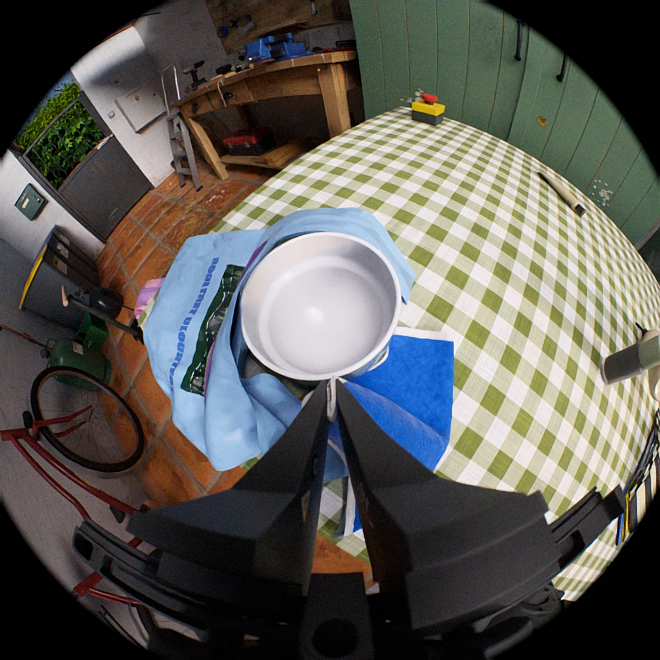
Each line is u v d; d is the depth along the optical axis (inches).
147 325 10.68
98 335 46.51
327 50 17.06
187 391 8.87
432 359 7.95
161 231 61.48
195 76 28.24
